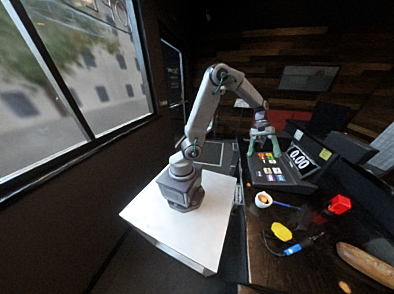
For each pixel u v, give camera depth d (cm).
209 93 33.2
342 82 168.7
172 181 48.4
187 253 41.1
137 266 87.1
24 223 41.9
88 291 70.8
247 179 62.2
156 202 61.6
